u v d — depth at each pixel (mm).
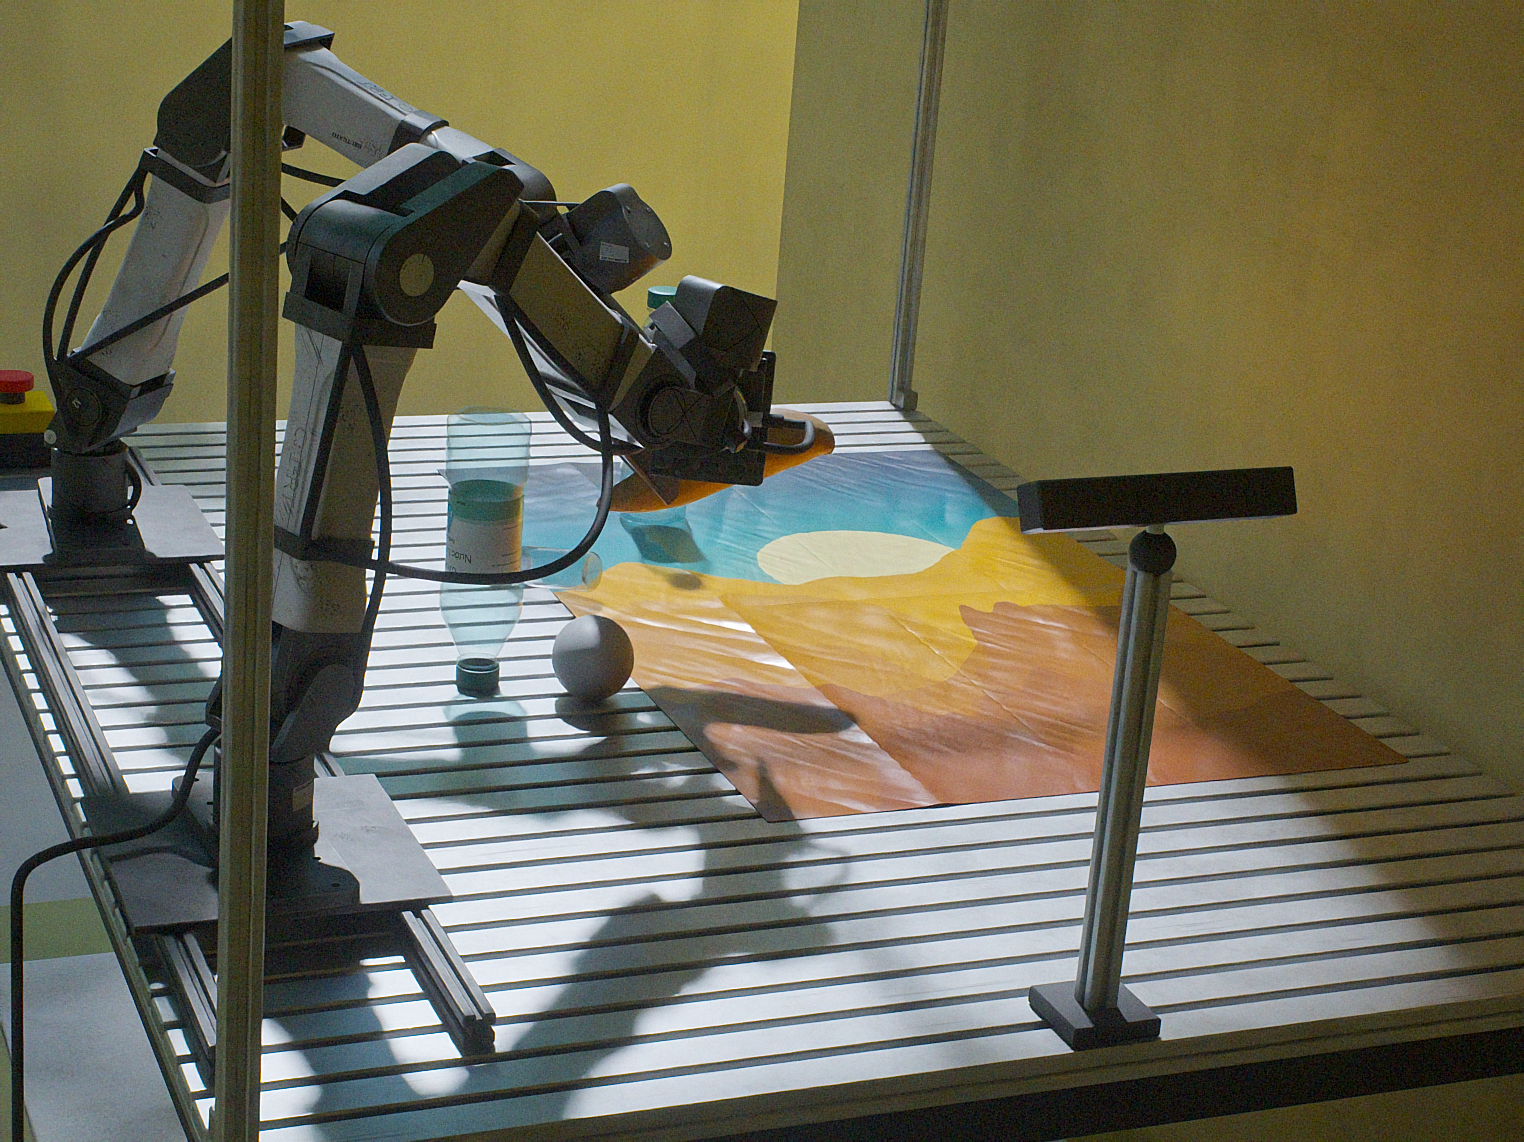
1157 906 1845
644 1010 1650
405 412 4853
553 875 1819
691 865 1850
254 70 1268
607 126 4827
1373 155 2391
